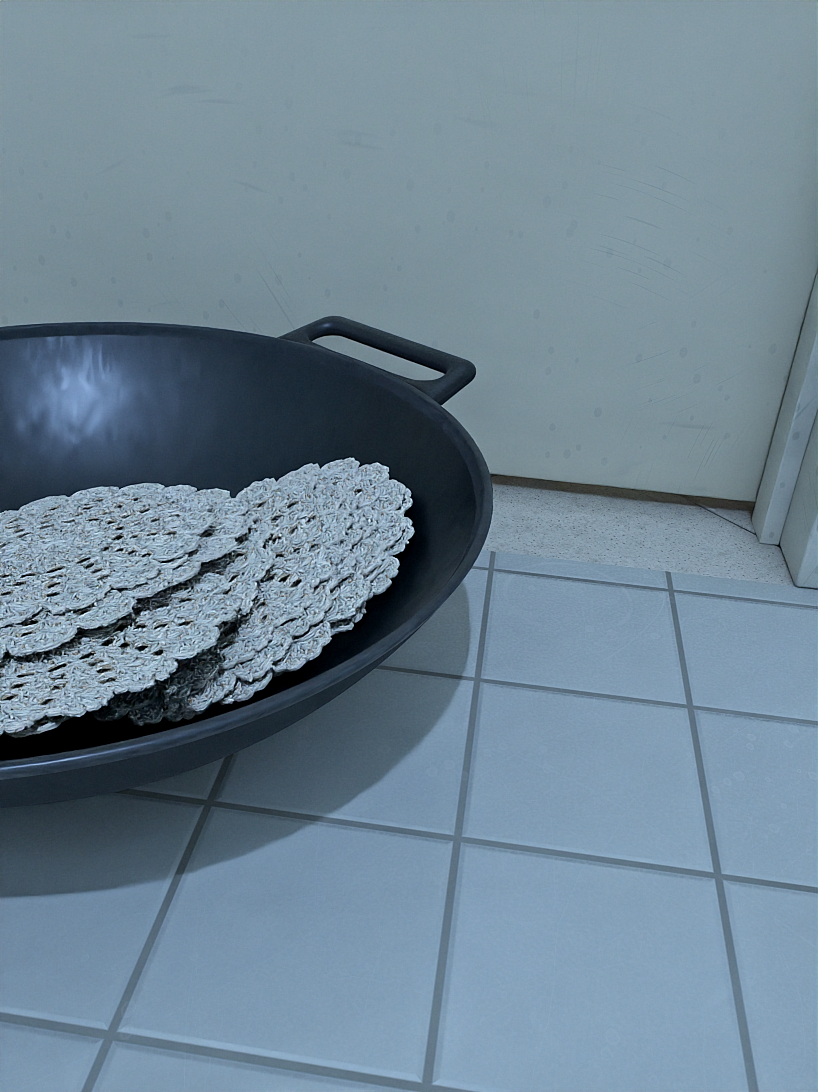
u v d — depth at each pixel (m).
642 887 0.368
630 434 0.605
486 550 0.571
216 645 0.401
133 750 0.263
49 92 0.550
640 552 0.578
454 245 0.562
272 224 0.570
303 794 0.400
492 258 0.562
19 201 0.584
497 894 0.362
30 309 0.619
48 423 0.535
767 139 0.512
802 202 0.525
